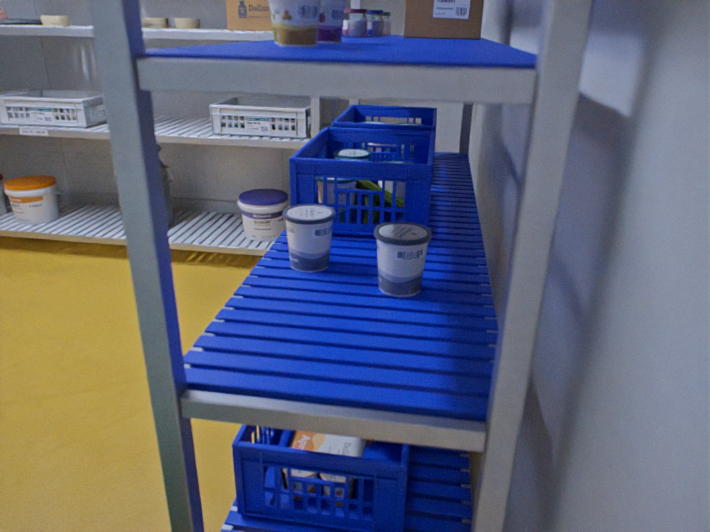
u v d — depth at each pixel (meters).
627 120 0.501
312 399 0.702
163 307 0.636
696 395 0.340
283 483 1.039
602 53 0.596
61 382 1.708
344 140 1.524
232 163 2.824
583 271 0.605
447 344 0.816
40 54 2.748
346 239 1.210
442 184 1.649
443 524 1.006
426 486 1.088
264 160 2.792
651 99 0.448
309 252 1.022
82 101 2.317
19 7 2.672
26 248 2.694
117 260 2.581
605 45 0.587
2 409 1.585
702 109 0.360
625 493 0.440
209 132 2.339
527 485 0.810
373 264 1.084
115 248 2.716
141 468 1.386
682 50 0.397
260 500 0.995
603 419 0.504
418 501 1.053
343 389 0.711
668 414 0.375
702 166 0.354
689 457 0.342
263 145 2.246
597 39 0.619
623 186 0.498
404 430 0.662
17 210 2.627
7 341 1.918
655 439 0.393
